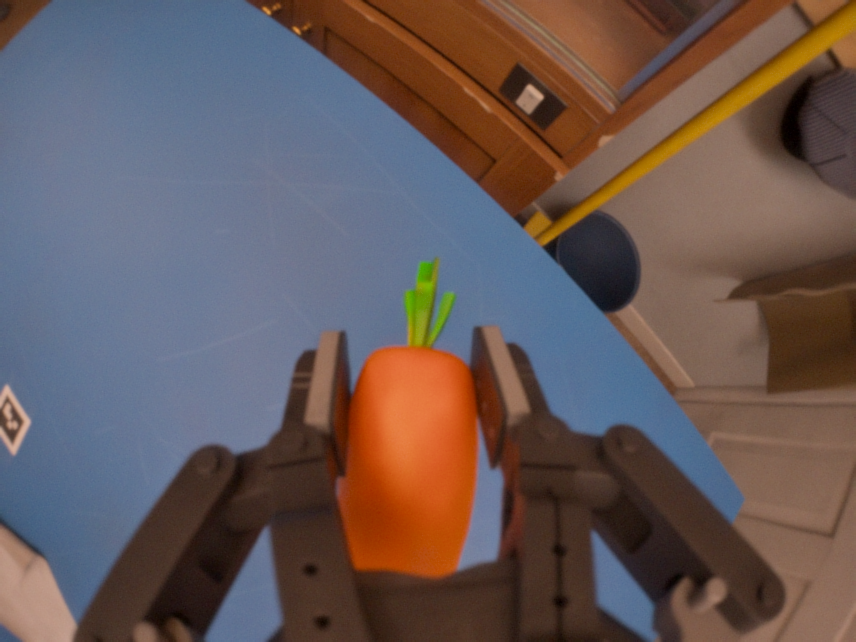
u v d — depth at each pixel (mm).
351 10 409
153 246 301
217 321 310
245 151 329
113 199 294
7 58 246
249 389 311
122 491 270
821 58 291
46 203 272
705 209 712
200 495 67
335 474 92
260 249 325
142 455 280
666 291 1003
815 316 617
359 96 361
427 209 363
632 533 81
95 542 254
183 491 67
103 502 263
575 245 1097
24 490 236
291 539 57
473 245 370
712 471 419
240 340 313
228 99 329
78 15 283
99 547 254
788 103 402
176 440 290
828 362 557
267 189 331
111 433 275
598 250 1046
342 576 53
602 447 81
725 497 423
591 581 52
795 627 383
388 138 362
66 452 259
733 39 191
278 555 55
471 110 447
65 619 220
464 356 356
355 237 345
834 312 566
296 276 330
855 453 527
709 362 1069
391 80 502
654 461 76
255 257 323
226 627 275
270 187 332
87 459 264
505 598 55
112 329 285
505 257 376
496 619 52
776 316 721
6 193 256
